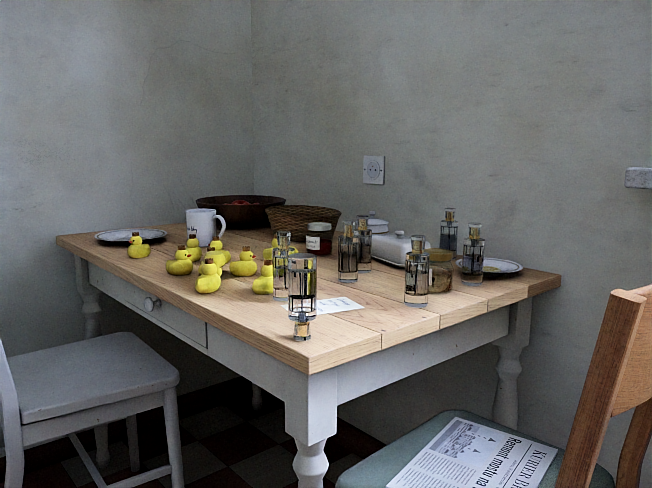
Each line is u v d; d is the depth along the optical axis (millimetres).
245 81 2036
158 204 1884
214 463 1779
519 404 1351
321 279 1152
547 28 1189
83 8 1639
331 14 1690
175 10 1823
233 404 2172
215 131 1985
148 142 1829
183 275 1177
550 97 1202
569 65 1163
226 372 2172
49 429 1217
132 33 1743
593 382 625
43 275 1675
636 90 1071
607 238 1145
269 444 1892
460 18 1349
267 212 1602
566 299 1228
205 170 1982
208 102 1951
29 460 1717
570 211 1198
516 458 996
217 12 1923
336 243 1544
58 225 1682
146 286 1147
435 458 994
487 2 1289
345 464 1779
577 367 1228
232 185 2065
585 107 1148
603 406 621
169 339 1987
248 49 2025
